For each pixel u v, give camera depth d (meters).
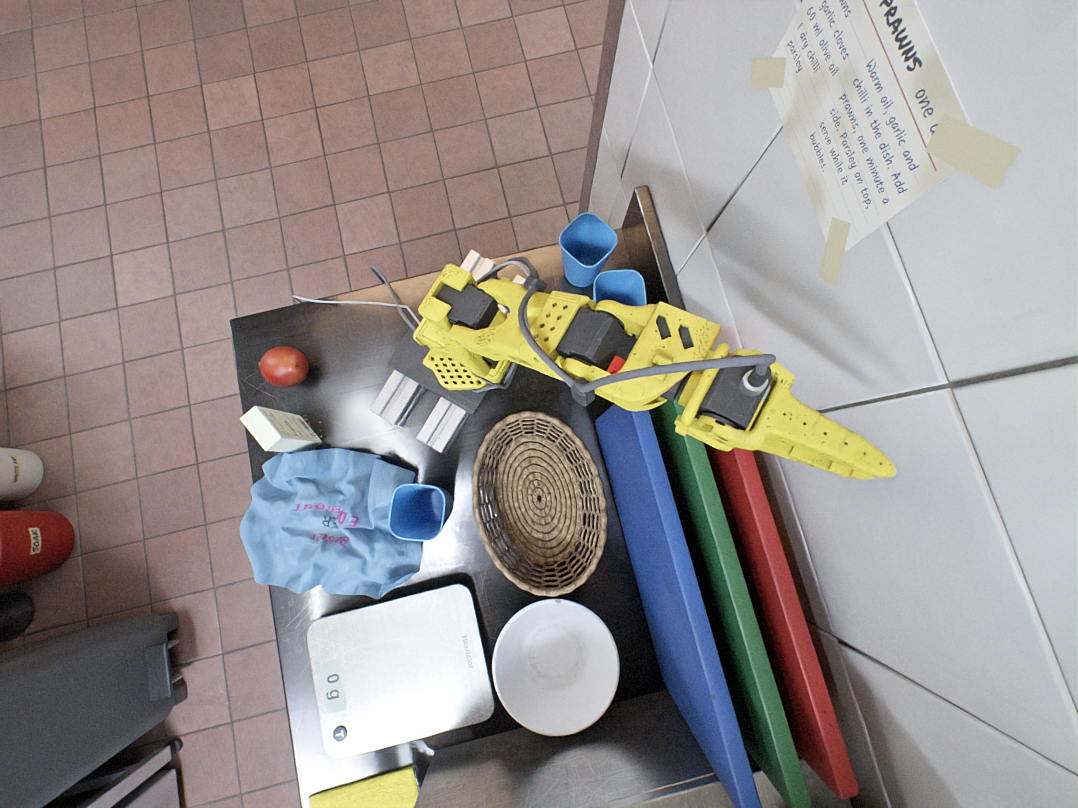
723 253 0.452
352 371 0.667
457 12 1.826
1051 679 0.232
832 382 0.340
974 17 0.196
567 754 0.516
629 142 0.633
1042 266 0.194
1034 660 0.239
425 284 0.686
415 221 1.692
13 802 0.963
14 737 0.990
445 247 1.676
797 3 0.289
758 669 0.368
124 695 1.249
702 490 0.389
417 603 0.601
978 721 0.285
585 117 1.750
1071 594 0.213
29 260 1.682
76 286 1.664
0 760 0.958
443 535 0.631
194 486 1.554
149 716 1.306
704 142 0.438
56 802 1.415
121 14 1.833
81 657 1.163
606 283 0.610
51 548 1.449
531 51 1.795
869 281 0.285
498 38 1.805
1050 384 0.201
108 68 1.798
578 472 0.643
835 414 0.346
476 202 1.700
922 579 0.300
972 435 0.242
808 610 0.457
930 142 0.225
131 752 1.435
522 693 0.567
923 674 0.321
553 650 0.593
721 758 0.382
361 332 0.675
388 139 1.743
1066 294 0.188
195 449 1.576
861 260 0.287
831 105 0.279
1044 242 0.191
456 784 0.511
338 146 1.739
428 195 1.706
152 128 1.760
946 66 0.212
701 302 0.528
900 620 0.330
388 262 1.668
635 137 0.606
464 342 0.361
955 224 0.225
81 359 1.623
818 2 0.271
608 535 0.629
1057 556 0.215
